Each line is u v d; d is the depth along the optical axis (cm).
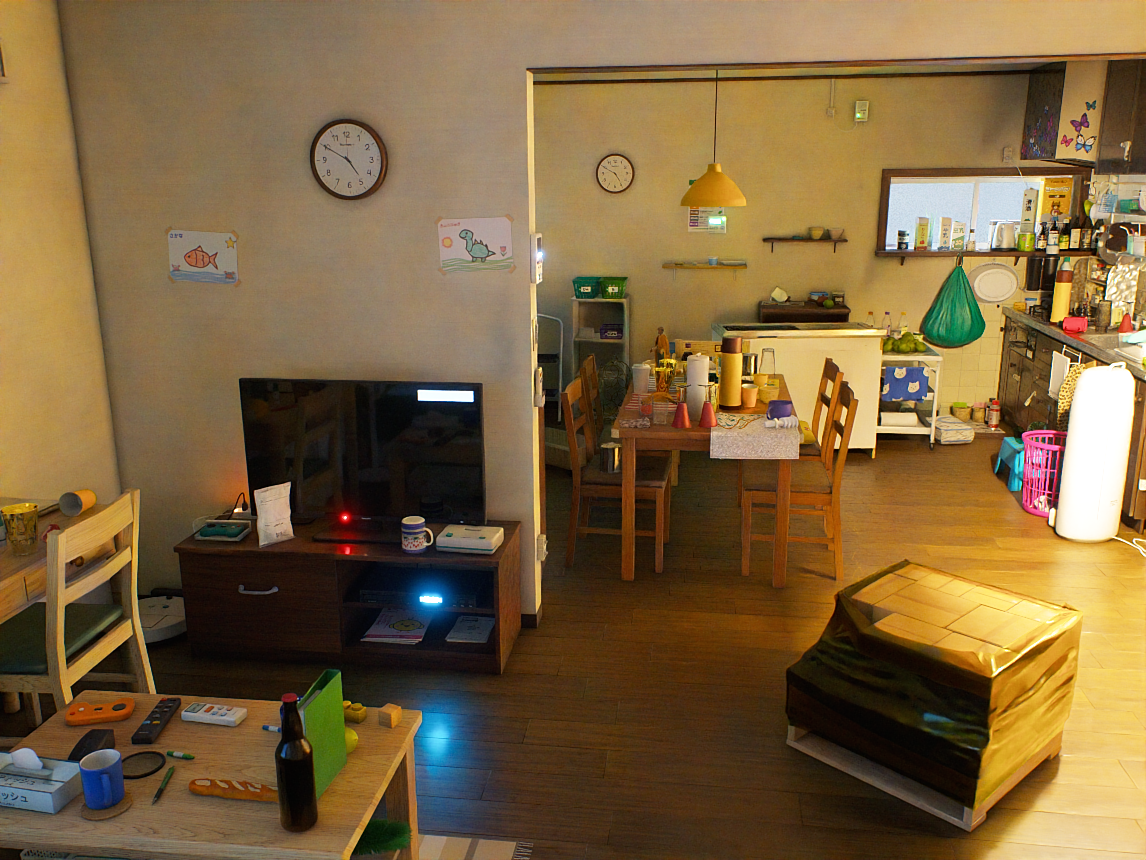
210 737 238.1
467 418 355.9
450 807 285.9
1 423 338.7
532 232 365.8
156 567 414.7
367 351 379.2
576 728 326.2
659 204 727.7
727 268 713.0
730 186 450.0
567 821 279.4
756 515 529.6
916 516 526.8
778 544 430.5
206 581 365.8
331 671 221.5
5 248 338.4
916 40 327.6
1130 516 509.9
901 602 309.6
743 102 702.8
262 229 372.8
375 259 369.9
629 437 423.2
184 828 205.1
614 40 339.9
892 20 327.1
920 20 326.0
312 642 366.3
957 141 690.8
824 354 617.9
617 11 337.5
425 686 353.8
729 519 523.7
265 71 358.1
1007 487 572.4
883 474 601.0
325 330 379.3
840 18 329.0
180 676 362.5
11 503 315.8
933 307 708.6
